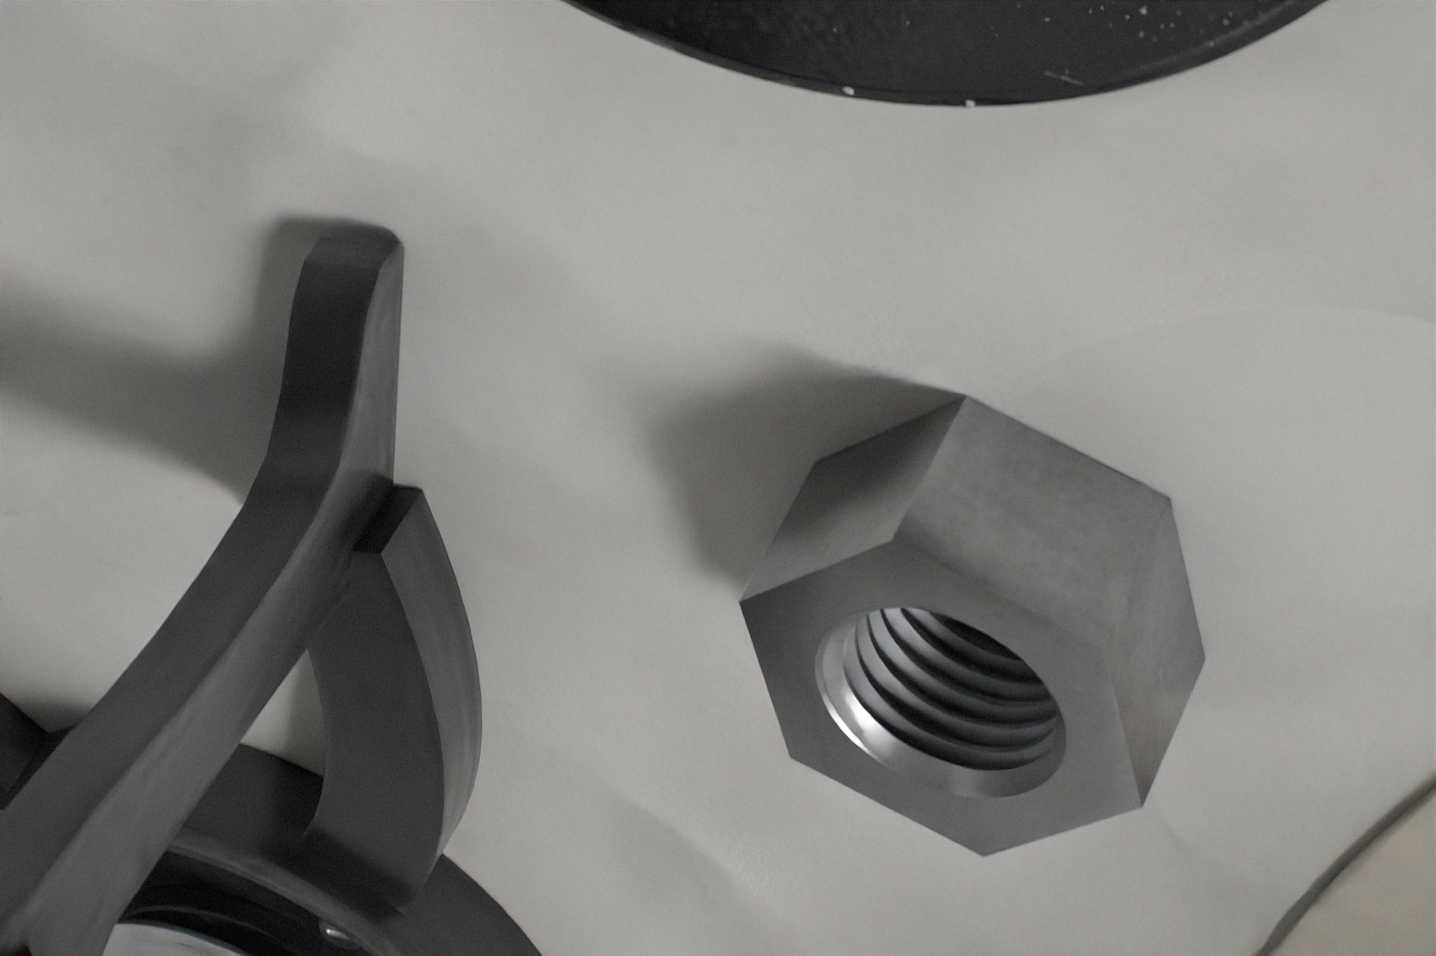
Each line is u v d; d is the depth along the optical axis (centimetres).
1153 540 27.9
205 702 29.1
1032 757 28.8
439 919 35.3
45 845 27.2
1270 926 31.3
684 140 27.6
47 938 27.5
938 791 29.1
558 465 30.9
